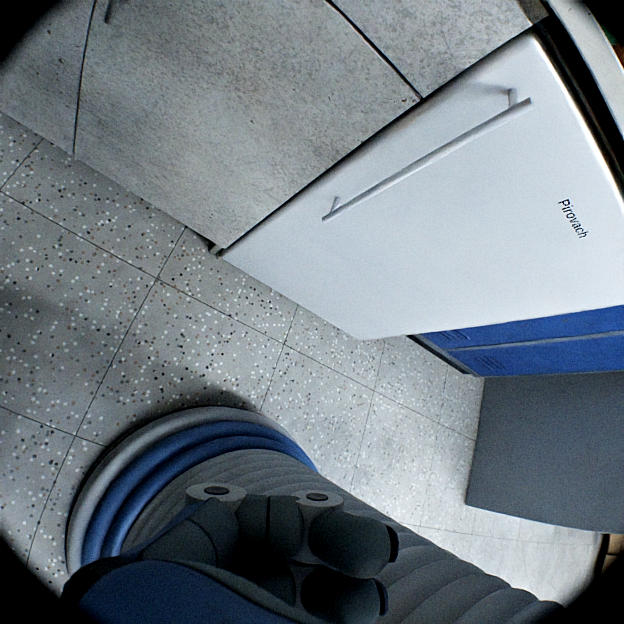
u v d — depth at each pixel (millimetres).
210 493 138
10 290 656
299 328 1075
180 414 736
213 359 897
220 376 900
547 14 266
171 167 633
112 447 684
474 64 346
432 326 899
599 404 1204
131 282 812
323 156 509
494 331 1095
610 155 421
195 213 752
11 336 644
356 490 1090
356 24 334
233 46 391
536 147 391
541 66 311
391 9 311
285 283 931
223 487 147
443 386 1459
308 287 911
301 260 798
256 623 51
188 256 908
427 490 1288
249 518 132
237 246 831
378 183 475
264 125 489
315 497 148
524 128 376
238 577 67
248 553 130
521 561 1640
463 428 1495
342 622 118
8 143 687
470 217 528
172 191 702
